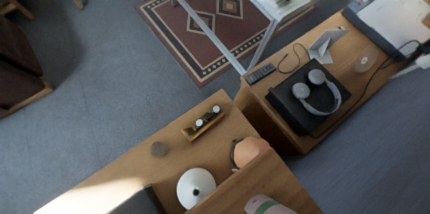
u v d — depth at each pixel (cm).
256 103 82.7
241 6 190.9
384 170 34.4
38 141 140.7
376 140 45.6
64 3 184.5
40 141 140.8
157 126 148.1
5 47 121.8
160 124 148.7
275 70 82.0
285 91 69.6
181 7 187.3
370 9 88.7
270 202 17.7
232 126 69.1
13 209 125.6
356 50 87.4
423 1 98.7
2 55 118.5
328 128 73.9
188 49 171.4
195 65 166.3
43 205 127.2
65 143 141.1
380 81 82.5
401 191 27.8
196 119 66.6
